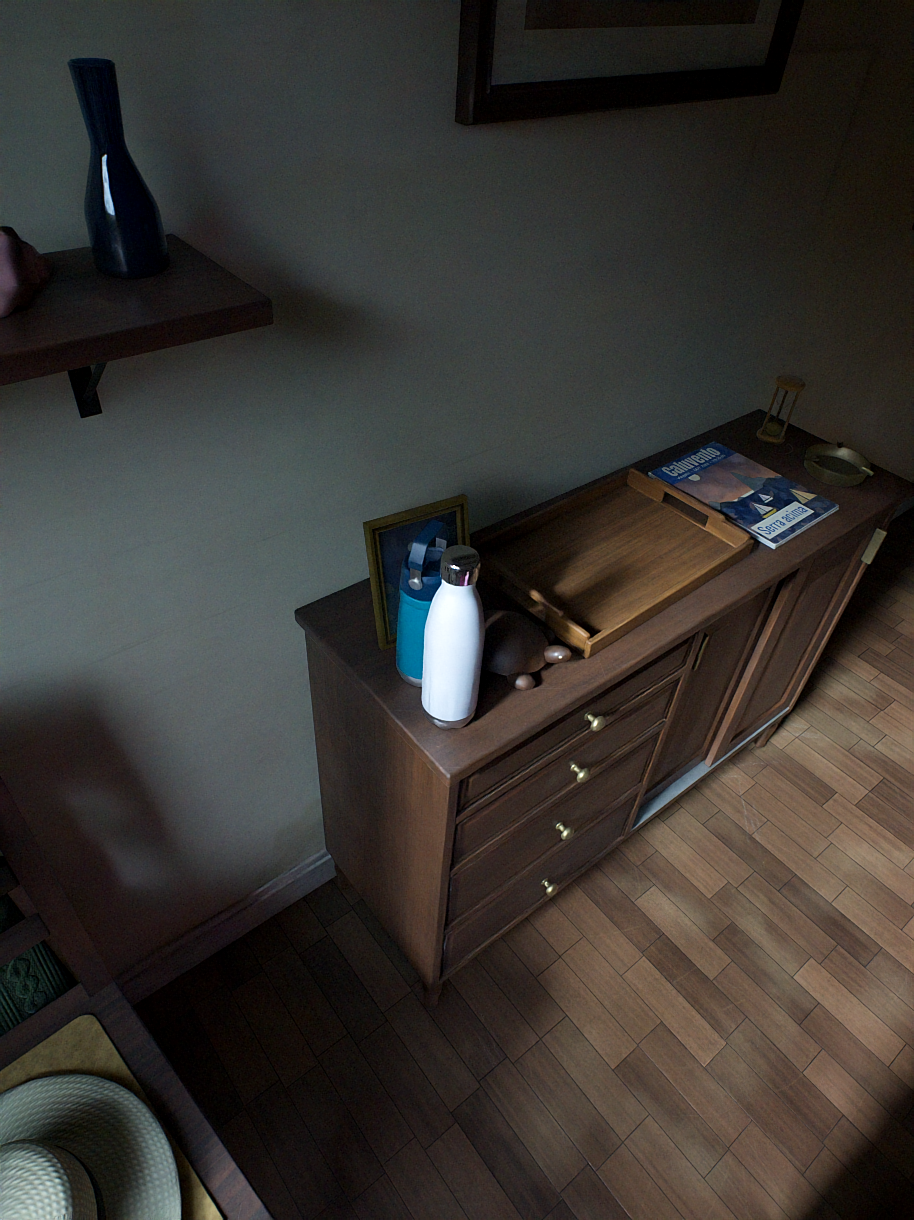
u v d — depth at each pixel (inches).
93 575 36.62
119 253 28.30
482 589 47.33
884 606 98.14
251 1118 53.50
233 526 40.13
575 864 59.94
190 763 48.20
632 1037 58.75
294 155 31.64
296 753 54.53
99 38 25.62
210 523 39.13
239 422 36.95
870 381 81.21
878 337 76.41
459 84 34.18
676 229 48.81
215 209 30.89
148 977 57.52
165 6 26.25
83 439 32.72
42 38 24.73
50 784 42.09
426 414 44.24
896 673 89.34
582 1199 51.18
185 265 27.79
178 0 26.38
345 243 35.22
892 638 93.75
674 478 57.21
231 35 27.92
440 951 51.59
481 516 52.68
